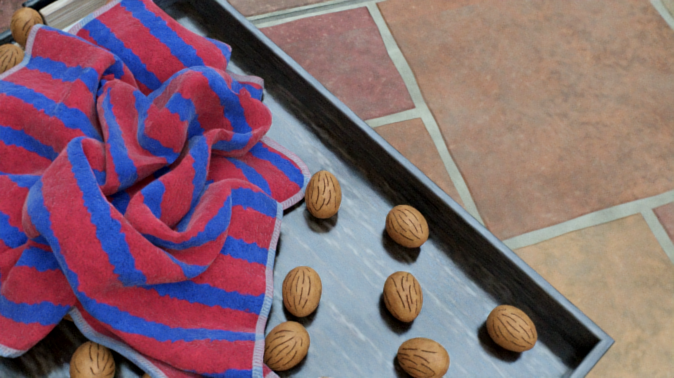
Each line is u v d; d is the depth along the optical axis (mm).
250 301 321
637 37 529
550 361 330
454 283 348
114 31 382
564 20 534
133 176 322
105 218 286
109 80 361
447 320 338
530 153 469
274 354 308
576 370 305
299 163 374
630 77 509
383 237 358
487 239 335
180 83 331
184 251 311
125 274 288
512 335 319
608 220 448
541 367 329
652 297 421
